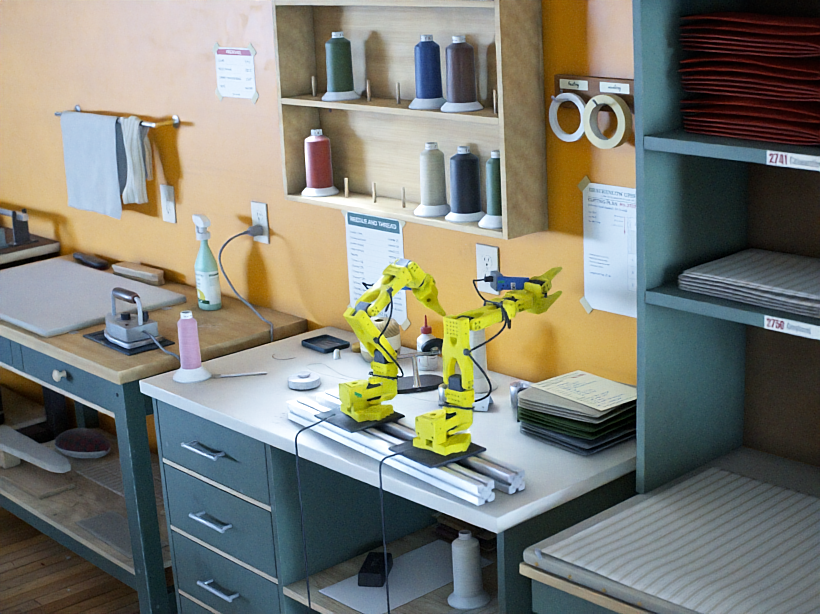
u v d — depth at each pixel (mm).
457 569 2962
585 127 2836
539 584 2384
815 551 2282
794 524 2391
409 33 3228
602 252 2952
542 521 2579
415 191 3335
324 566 3184
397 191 3383
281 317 3818
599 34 2826
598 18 2818
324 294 3711
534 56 2933
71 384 3694
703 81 2340
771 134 2269
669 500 2528
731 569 2240
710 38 2343
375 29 3313
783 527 2383
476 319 2682
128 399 3490
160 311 3937
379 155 3403
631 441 2802
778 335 2648
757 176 2605
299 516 3107
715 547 2325
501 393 3127
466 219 3090
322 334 3642
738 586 2173
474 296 3280
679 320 2544
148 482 3573
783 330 2251
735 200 2605
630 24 2760
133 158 4105
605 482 2674
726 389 2692
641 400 2518
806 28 2222
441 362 3366
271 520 3081
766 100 2293
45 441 4940
